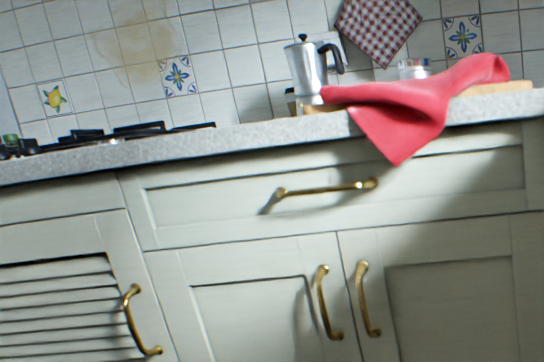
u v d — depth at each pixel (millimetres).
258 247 794
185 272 810
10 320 860
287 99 1126
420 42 1191
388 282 822
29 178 724
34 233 787
